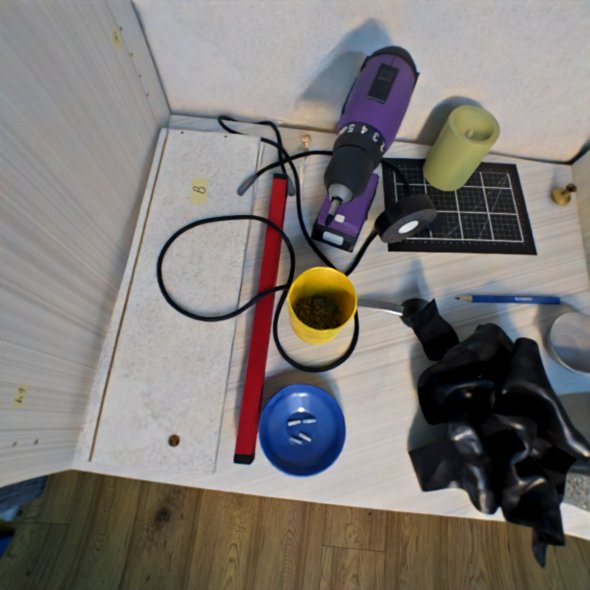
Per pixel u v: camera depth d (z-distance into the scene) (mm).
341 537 1129
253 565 1095
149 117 550
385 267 551
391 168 607
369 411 483
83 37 378
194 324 481
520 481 392
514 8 439
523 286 549
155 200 539
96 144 423
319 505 1157
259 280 484
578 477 421
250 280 536
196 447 433
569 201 590
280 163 582
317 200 584
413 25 460
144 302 488
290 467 440
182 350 469
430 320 498
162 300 490
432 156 567
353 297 441
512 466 397
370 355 507
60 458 424
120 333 473
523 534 1149
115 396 448
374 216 579
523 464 419
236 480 451
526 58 485
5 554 1090
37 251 348
